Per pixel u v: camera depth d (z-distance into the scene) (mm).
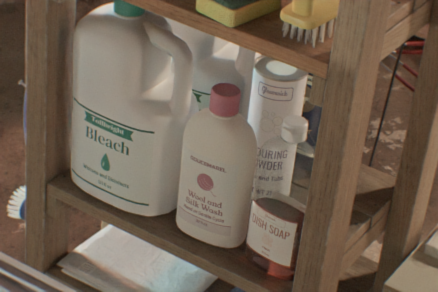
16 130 3572
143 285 1814
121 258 1868
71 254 1867
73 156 1726
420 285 1755
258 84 1658
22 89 3778
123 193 1685
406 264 1795
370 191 1808
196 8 1460
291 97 1656
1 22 4149
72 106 1737
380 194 1803
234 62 1799
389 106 3904
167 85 1662
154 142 1626
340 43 1353
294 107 1669
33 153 1733
